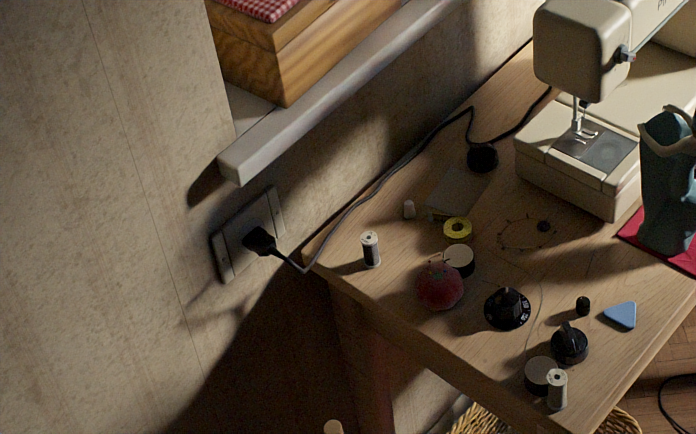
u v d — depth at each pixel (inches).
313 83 56.02
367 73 57.18
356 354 64.63
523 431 55.80
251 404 63.55
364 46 57.88
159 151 50.38
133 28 46.52
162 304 54.49
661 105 59.75
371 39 58.24
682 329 89.34
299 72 54.79
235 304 58.90
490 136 64.75
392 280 57.76
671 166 53.57
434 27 63.11
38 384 50.18
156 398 56.89
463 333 54.46
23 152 44.65
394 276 57.95
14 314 47.53
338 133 60.05
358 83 56.92
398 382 75.89
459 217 59.43
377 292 57.33
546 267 56.71
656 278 55.03
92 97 46.26
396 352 74.09
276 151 54.01
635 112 59.68
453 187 62.05
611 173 56.60
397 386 76.00
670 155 53.43
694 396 84.61
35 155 45.16
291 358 64.87
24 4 42.06
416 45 62.45
